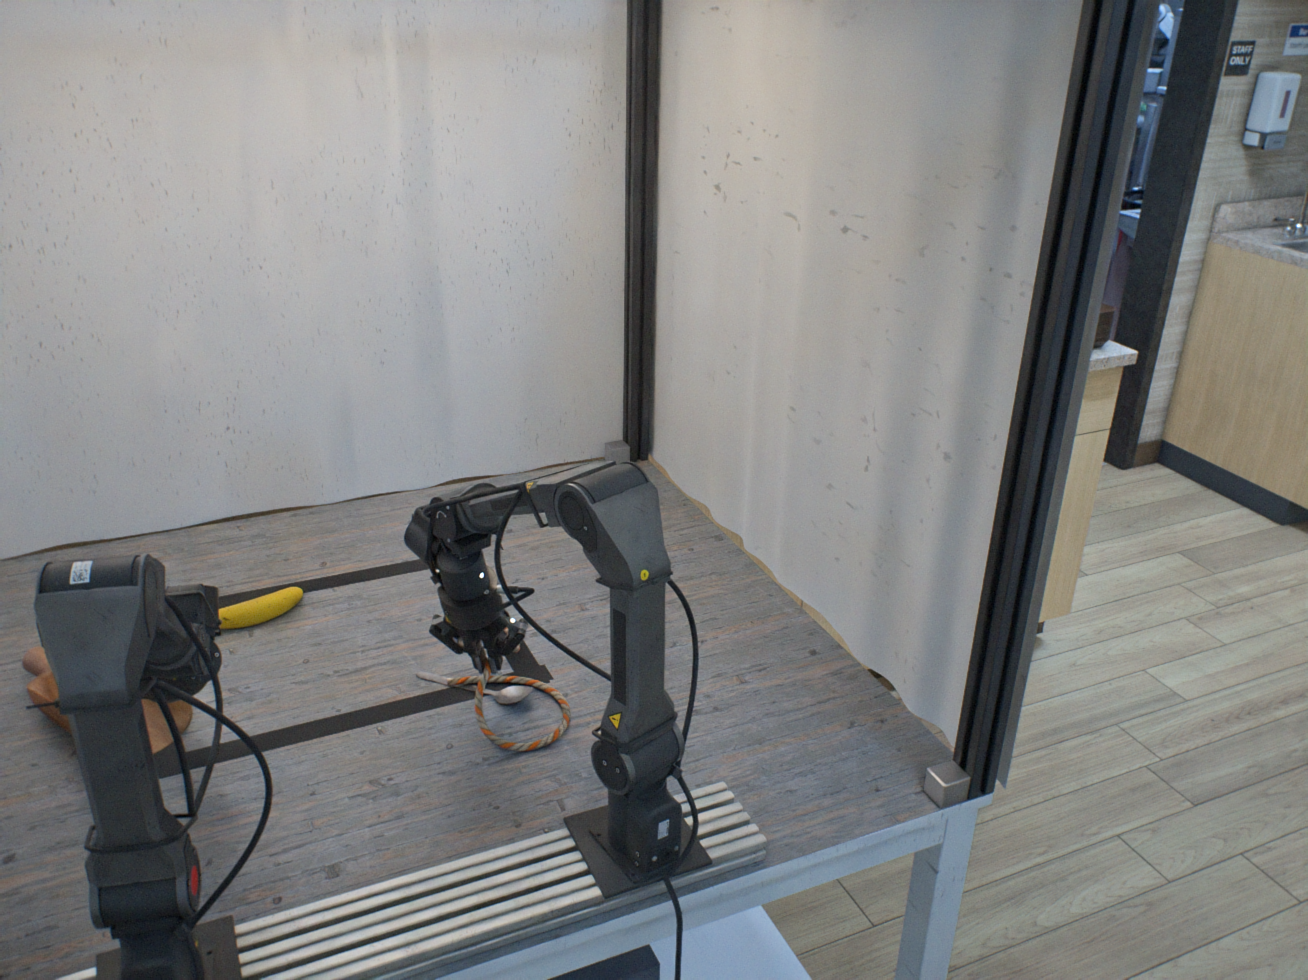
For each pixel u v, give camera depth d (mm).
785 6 1557
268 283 1867
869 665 1631
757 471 1857
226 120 1743
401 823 1332
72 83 1636
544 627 1710
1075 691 3094
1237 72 3803
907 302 1409
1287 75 3789
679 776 1230
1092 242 1094
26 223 1687
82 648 914
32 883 1239
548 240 2034
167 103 1701
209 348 1874
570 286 2088
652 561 1103
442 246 1965
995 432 1303
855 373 1556
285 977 1098
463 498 1252
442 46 1828
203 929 1141
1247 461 4082
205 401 1906
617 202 2054
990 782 1387
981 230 1261
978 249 1270
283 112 1764
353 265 1910
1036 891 2444
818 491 1697
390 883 1208
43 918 1196
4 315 1728
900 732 1501
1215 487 4227
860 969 2250
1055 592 3164
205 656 1124
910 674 1532
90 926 1187
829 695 1571
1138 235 4129
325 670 1601
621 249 2094
